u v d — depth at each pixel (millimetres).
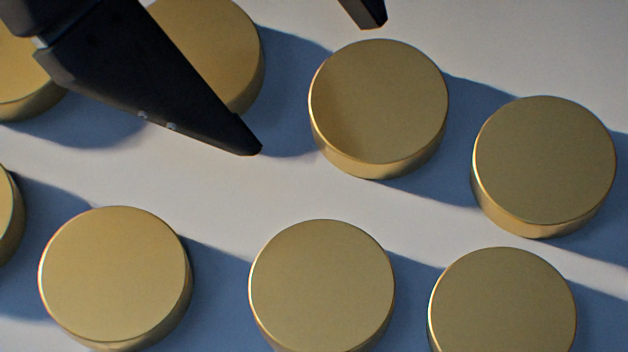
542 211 535
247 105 568
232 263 548
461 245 550
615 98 571
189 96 442
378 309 522
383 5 479
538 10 586
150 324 521
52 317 541
